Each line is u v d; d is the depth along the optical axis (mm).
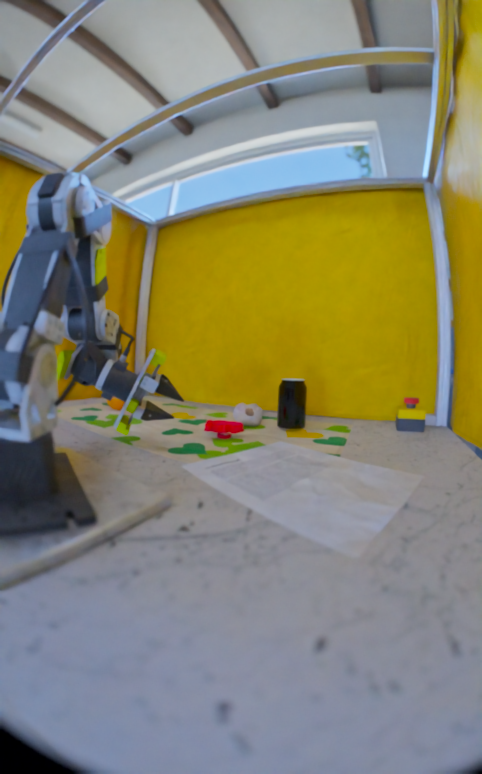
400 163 1311
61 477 227
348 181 755
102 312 377
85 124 1531
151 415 466
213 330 946
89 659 60
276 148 1716
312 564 179
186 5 645
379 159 1449
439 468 366
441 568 152
